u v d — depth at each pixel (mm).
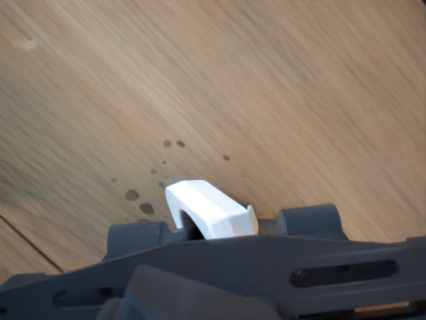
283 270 174
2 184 322
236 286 176
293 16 291
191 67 300
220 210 258
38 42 294
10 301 179
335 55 298
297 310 176
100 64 299
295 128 312
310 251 173
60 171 319
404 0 288
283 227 220
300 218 214
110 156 317
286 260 174
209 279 175
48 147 315
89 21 291
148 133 312
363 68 300
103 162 318
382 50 297
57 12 289
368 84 303
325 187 324
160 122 310
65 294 196
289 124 311
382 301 175
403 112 309
